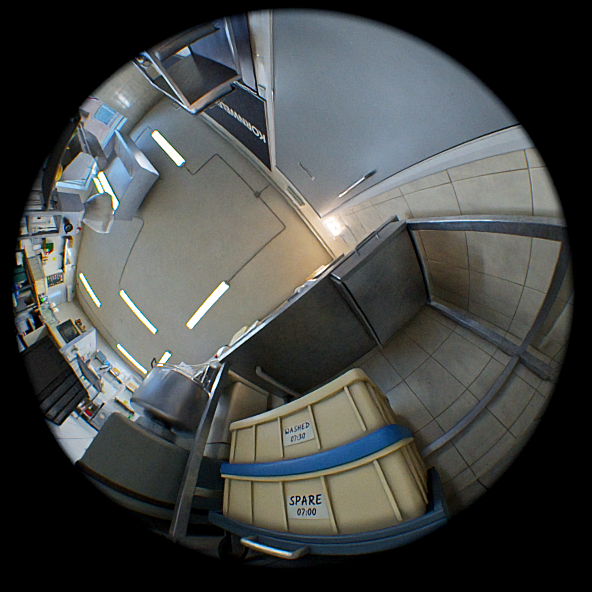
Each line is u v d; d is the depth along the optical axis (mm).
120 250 1853
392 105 169
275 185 1876
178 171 1619
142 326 2532
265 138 886
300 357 746
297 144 737
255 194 1967
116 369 2321
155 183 1591
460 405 227
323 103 318
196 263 2256
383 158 394
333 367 809
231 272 2390
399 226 450
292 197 1647
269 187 1985
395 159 352
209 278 2377
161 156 1403
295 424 288
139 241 1907
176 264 2204
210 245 2190
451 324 487
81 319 1815
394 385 528
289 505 94
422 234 516
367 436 161
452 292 510
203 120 1257
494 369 186
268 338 681
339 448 169
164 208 1814
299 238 2322
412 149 259
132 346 2711
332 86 215
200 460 218
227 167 1767
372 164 468
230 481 176
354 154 496
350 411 241
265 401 909
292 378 806
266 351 709
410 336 657
